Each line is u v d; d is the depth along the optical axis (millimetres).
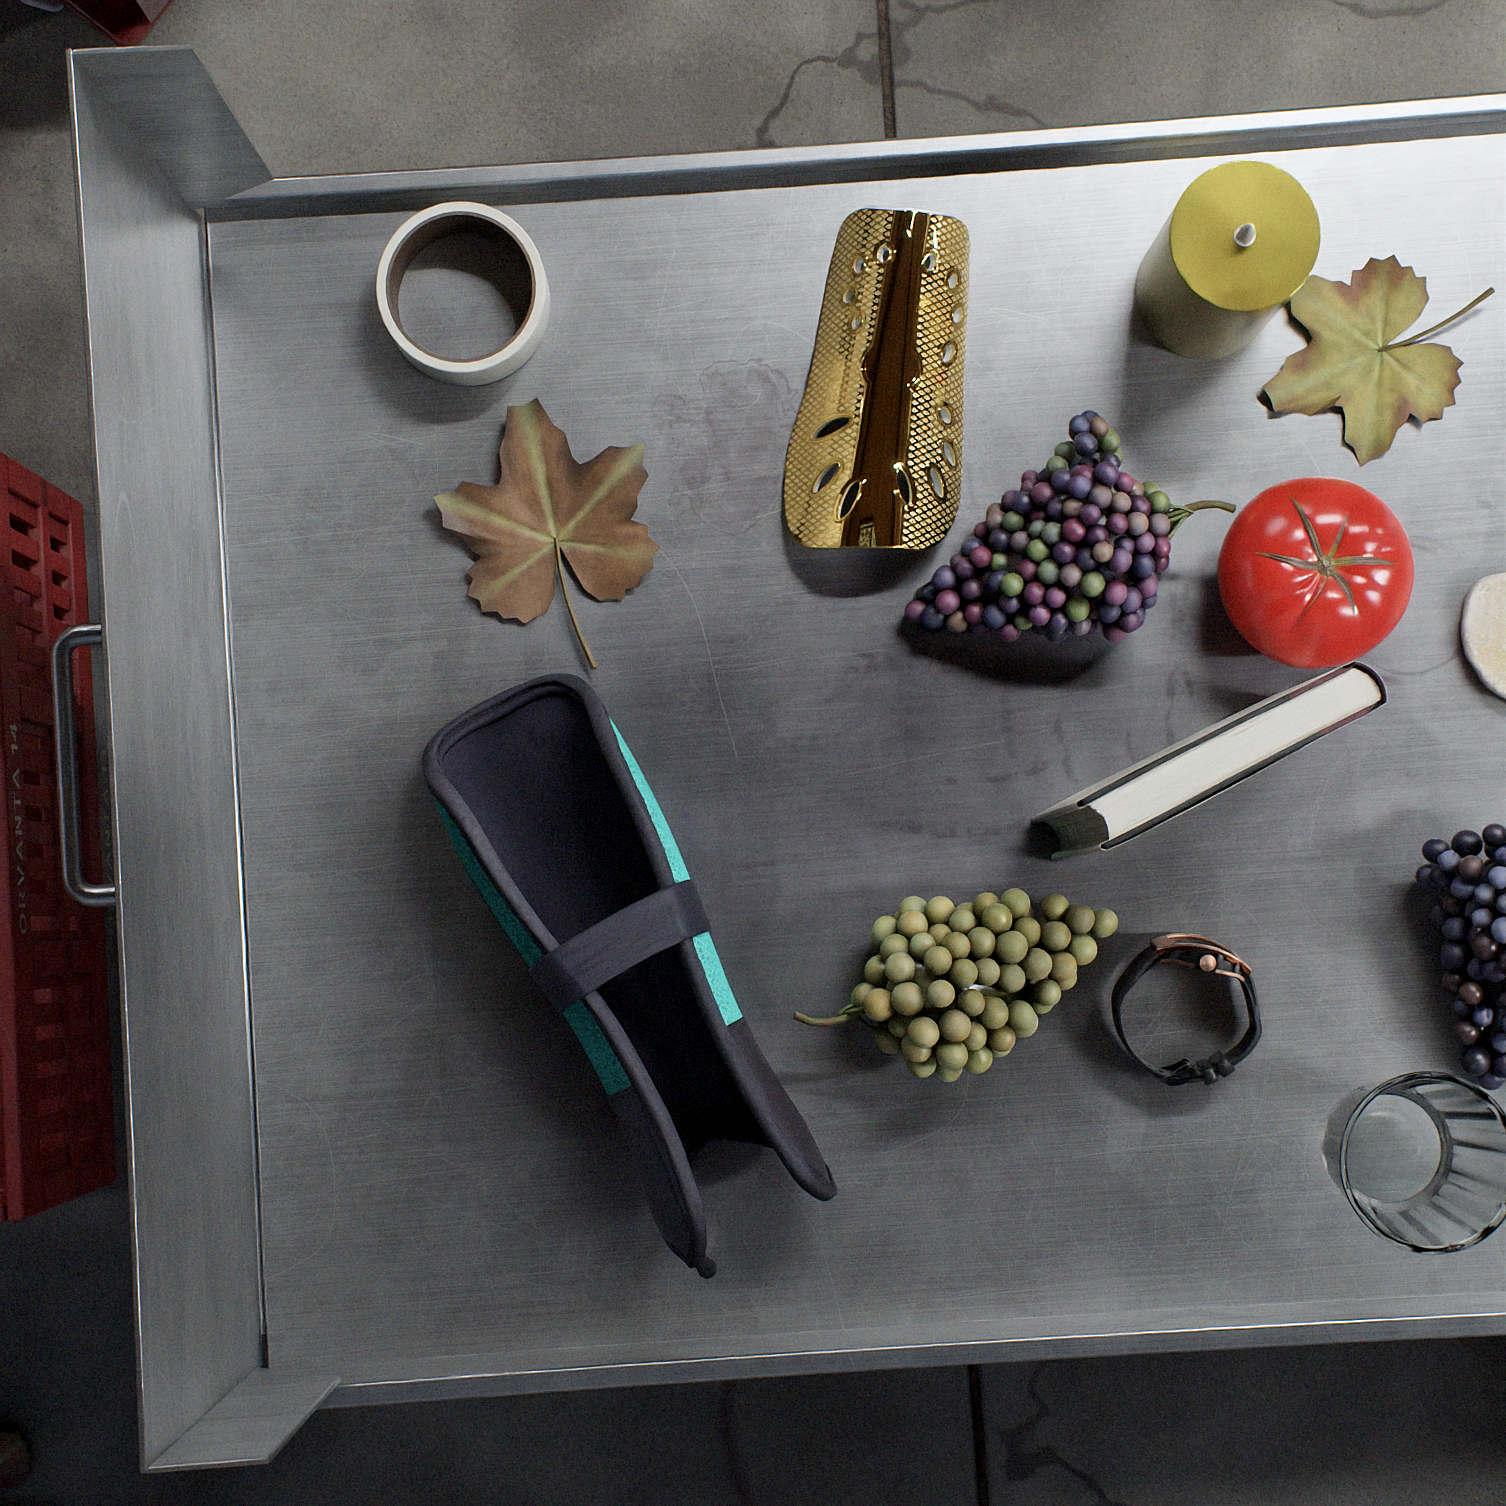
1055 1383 2424
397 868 1568
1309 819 1570
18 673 1969
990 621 1535
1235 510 1580
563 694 1555
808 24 2489
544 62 2487
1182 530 1579
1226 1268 1557
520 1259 1556
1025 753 1572
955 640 1576
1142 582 1523
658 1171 1485
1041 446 1582
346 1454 2420
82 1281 2428
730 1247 1557
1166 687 1574
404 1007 1564
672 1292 1555
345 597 1577
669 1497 2418
